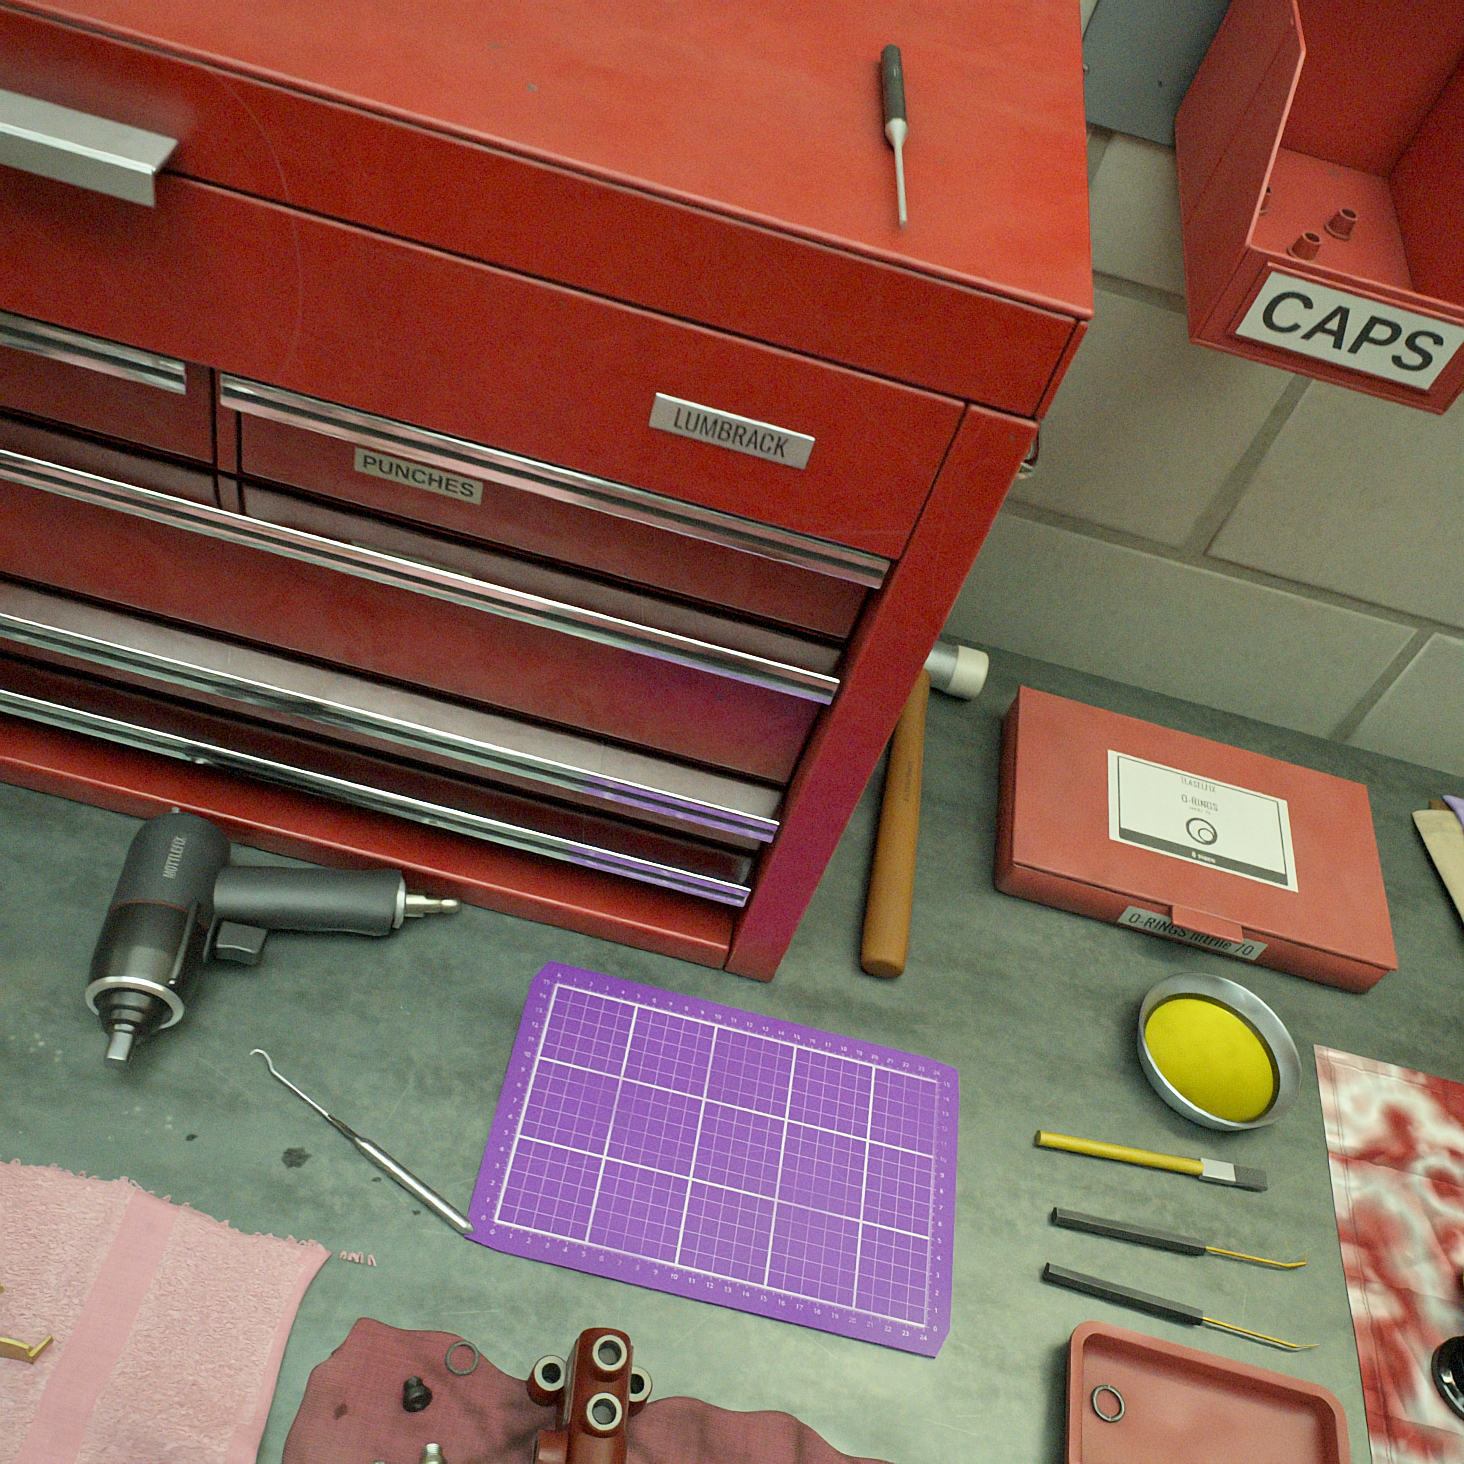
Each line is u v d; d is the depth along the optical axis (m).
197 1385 0.708
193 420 0.719
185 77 0.561
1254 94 0.764
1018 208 0.616
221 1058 0.826
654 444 0.650
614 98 0.601
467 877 0.910
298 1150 0.801
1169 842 1.039
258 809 0.908
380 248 0.601
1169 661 1.239
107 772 0.901
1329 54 0.865
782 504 0.663
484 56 0.599
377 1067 0.843
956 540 0.662
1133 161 0.942
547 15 0.636
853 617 0.745
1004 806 1.056
